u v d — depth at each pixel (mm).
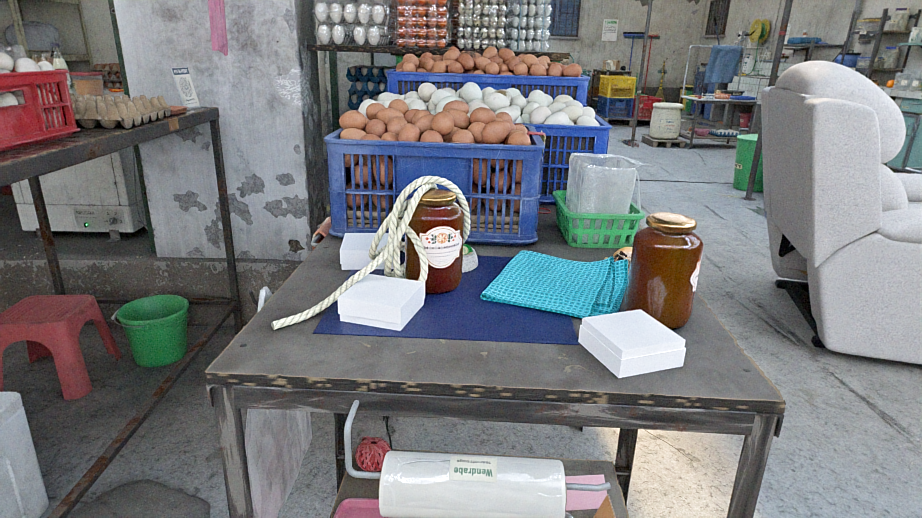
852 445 1788
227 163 2193
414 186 822
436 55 1878
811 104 2057
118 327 2368
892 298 2138
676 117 7145
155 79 2083
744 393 635
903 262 2090
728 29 10587
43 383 1979
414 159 1031
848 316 2199
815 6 8124
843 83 2122
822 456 1734
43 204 2146
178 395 1931
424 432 1781
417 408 646
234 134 2157
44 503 1445
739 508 676
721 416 631
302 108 2140
